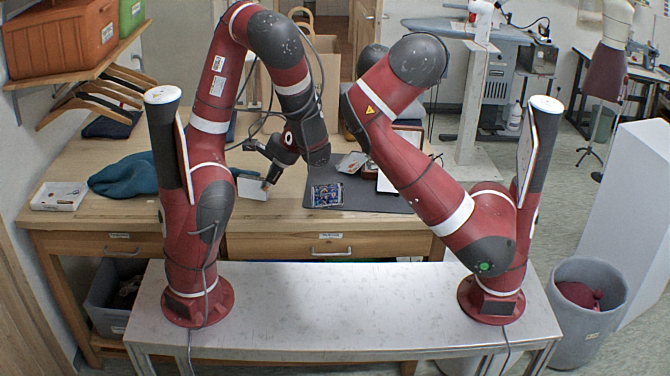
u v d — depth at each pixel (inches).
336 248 62.32
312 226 59.54
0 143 54.82
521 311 49.96
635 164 76.92
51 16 49.77
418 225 60.38
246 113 84.24
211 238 43.68
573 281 84.97
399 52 34.17
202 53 121.08
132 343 45.79
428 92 170.00
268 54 39.93
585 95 158.30
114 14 60.02
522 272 47.35
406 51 33.89
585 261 81.54
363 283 54.22
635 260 79.54
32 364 59.59
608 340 84.76
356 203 62.42
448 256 104.16
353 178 67.29
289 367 82.08
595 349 76.13
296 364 78.16
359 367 82.49
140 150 72.90
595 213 89.63
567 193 130.51
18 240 60.16
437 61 34.03
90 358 75.49
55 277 64.30
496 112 155.27
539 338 47.08
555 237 113.63
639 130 78.08
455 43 159.95
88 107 63.74
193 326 47.53
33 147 65.34
